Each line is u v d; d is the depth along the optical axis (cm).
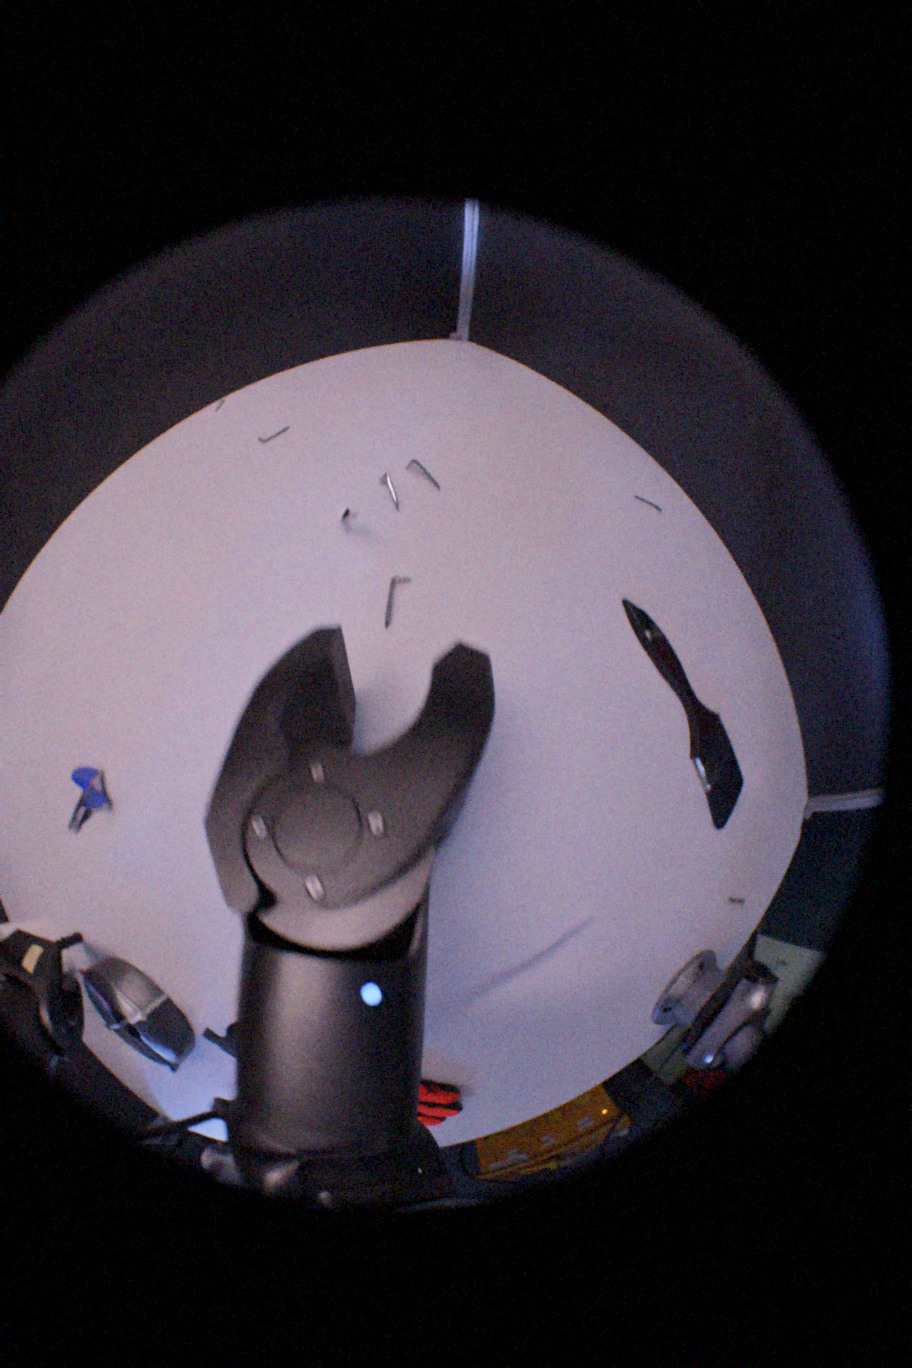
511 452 24.9
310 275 13.1
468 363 30.7
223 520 24.3
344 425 26.5
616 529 22.8
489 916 17.5
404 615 21.5
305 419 27.3
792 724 17.6
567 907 17.2
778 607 17.2
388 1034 5.2
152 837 19.1
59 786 20.0
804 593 11.2
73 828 18.4
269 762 9.1
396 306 24.1
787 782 16.3
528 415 26.8
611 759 19.1
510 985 16.1
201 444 28.0
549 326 19.4
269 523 23.8
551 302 13.9
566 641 20.8
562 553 22.3
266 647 21.5
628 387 19.5
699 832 17.2
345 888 6.8
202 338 17.6
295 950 7.2
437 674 11.5
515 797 19.0
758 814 16.4
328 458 25.2
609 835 18.0
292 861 7.2
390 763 8.9
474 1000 16.0
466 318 28.0
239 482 25.3
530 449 25.1
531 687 20.3
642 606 21.2
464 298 22.3
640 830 17.9
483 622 21.2
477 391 28.1
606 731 19.4
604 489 24.0
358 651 21.1
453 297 22.7
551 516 23.1
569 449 25.3
